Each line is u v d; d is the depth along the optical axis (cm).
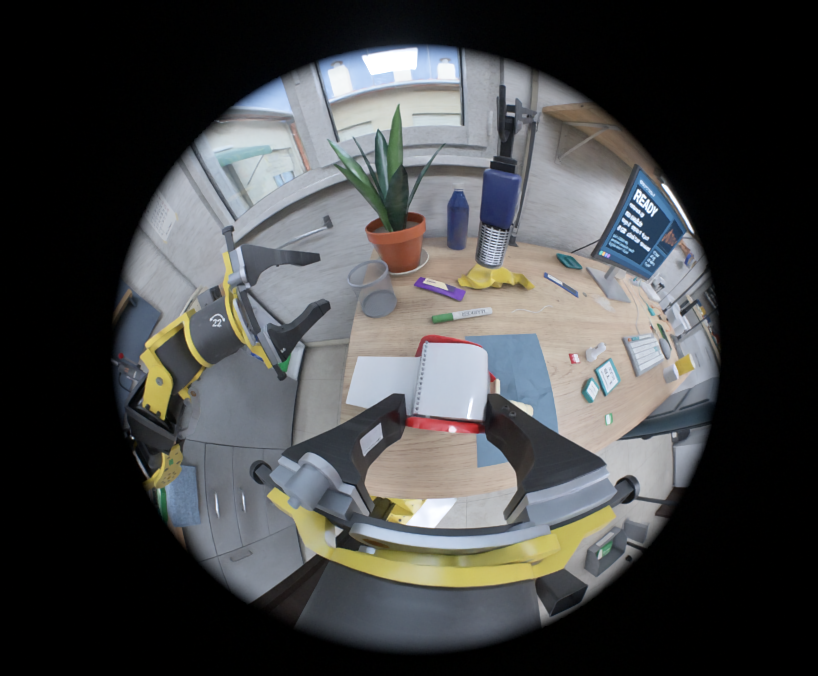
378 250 35.4
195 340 5.9
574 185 22.1
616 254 22.5
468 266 41.7
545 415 23.3
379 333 34.4
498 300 35.5
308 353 123.4
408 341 32.9
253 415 59.3
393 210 24.6
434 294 37.8
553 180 24.2
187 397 5.7
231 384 48.7
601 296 34.1
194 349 5.9
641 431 15.2
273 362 14.3
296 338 15.5
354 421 8.5
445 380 10.6
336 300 81.5
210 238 26.8
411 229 29.5
